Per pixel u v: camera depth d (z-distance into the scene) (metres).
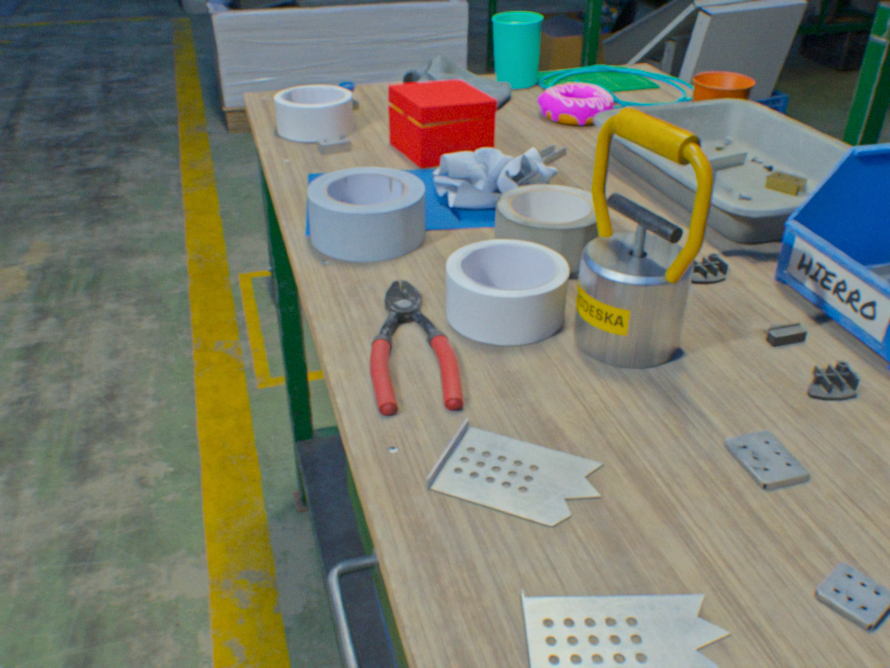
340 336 0.662
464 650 0.414
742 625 0.428
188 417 1.882
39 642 1.370
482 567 0.460
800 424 0.571
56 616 1.414
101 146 3.398
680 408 0.585
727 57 2.856
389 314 0.674
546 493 0.508
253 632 1.390
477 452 0.540
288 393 1.484
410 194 0.781
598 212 0.641
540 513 0.494
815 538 0.480
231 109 3.491
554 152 0.997
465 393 0.598
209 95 4.023
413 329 0.672
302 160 0.996
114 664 1.336
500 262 0.710
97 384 1.988
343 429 0.569
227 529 1.589
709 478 0.523
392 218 0.754
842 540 0.479
